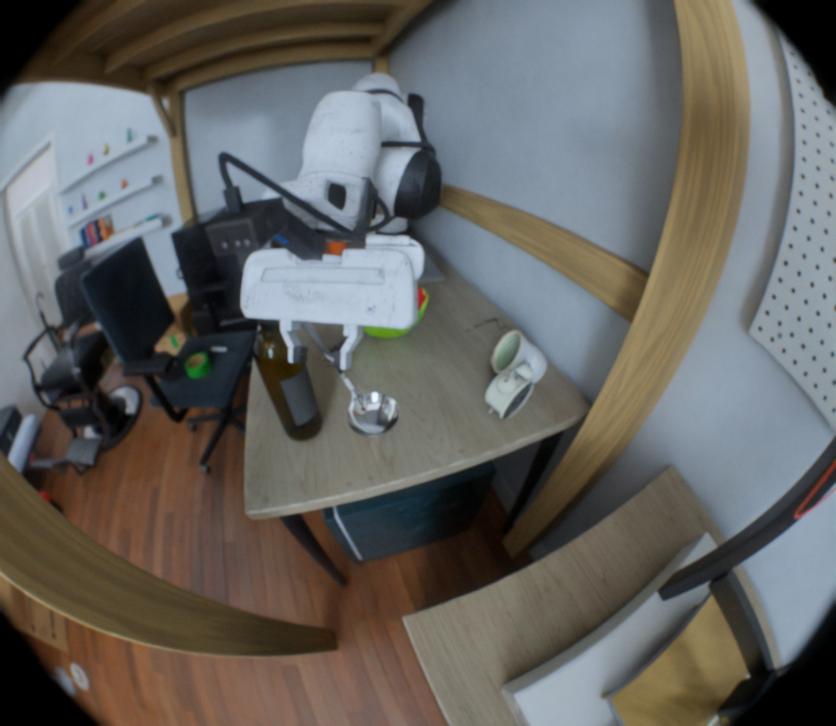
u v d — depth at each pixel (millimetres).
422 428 545
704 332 334
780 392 199
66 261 901
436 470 477
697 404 360
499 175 764
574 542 328
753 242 212
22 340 931
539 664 201
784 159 102
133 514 892
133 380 1622
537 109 533
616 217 456
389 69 1309
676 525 309
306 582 855
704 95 146
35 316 1127
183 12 310
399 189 345
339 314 289
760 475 221
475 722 147
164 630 137
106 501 885
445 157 1030
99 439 1042
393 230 981
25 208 1120
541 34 393
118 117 817
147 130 1007
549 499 686
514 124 628
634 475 510
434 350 727
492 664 211
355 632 723
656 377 367
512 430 539
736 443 278
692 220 253
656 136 305
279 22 702
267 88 1209
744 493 247
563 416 561
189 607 201
